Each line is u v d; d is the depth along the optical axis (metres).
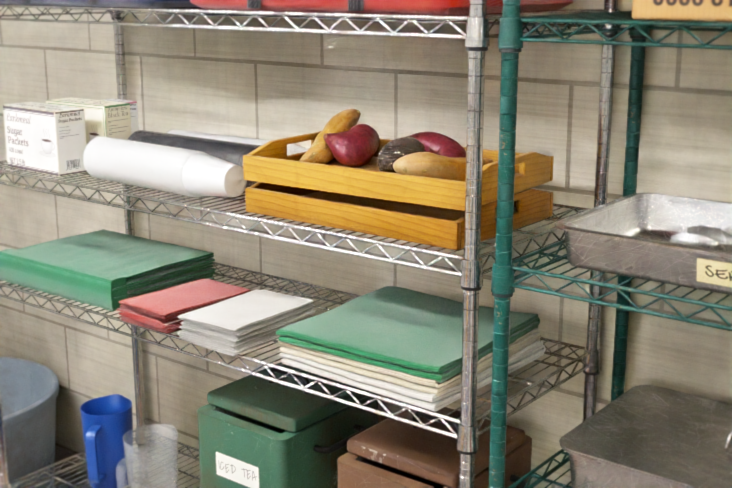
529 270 1.542
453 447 1.950
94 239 2.567
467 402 1.649
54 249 2.473
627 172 1.875
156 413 2.933
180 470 2.684
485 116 2.088
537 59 1.993
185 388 2.833
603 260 1.506
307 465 2.122
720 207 1.683
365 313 1.986
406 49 2.175
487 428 1.717
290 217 1.855
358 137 1.941
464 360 1.635
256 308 2.074
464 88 2.106
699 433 1.651
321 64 2.324
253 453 2.104
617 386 1.971
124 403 2.627
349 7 1.652
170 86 2.641
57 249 2.467
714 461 1.555
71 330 3.111
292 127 2.413
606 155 1.900
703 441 1.622
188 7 2.009
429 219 1.668
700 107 1.817
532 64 2.002
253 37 2.434
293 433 2.083
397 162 1.705
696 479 1.500
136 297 2.194
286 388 2.231
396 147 1.787
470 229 1.583
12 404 3.235
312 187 1.804
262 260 2.556
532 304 2.104
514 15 1.472
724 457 1.568
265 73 2.433
